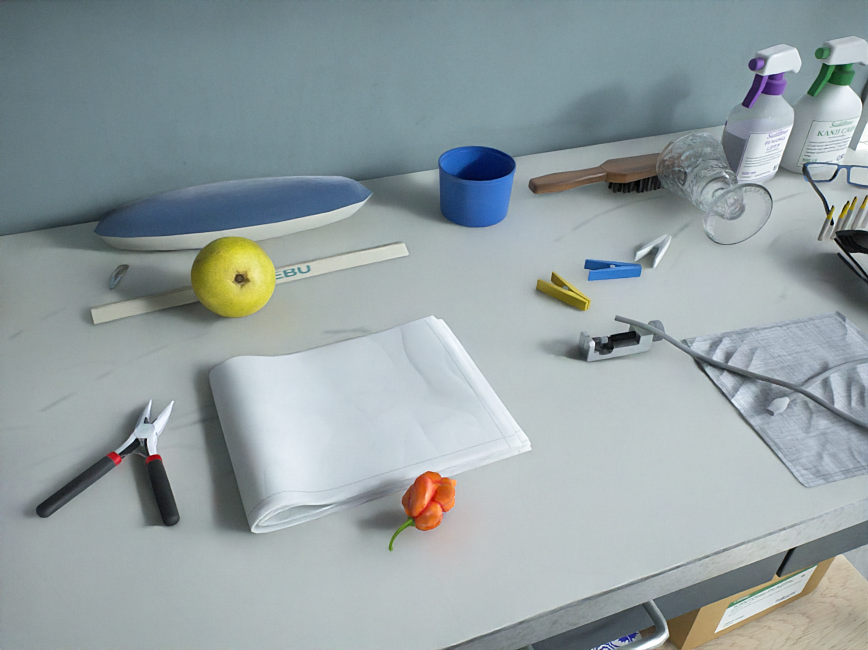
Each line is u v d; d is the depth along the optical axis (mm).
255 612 531
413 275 868
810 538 629
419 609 536
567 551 577
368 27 935
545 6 1004
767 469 647
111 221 852
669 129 1210
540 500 615
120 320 789
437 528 591
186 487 617
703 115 1218
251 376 694
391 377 716
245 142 967
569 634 644
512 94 1066
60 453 643
